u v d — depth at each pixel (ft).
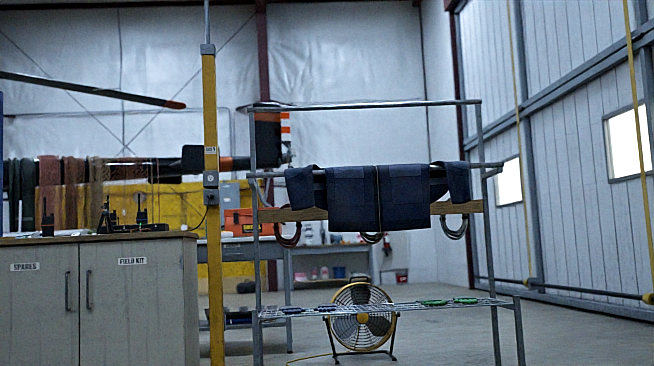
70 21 47.297
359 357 15.542
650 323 19.079
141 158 26.329
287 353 16.739
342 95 47.785
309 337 19.661
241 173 46.725
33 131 46.281
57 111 46.539
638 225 19.684
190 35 47.698
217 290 11.409
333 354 15.339
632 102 19.714
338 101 47.748
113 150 46.401
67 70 46.888
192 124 46.931
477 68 35.180
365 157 47.323
